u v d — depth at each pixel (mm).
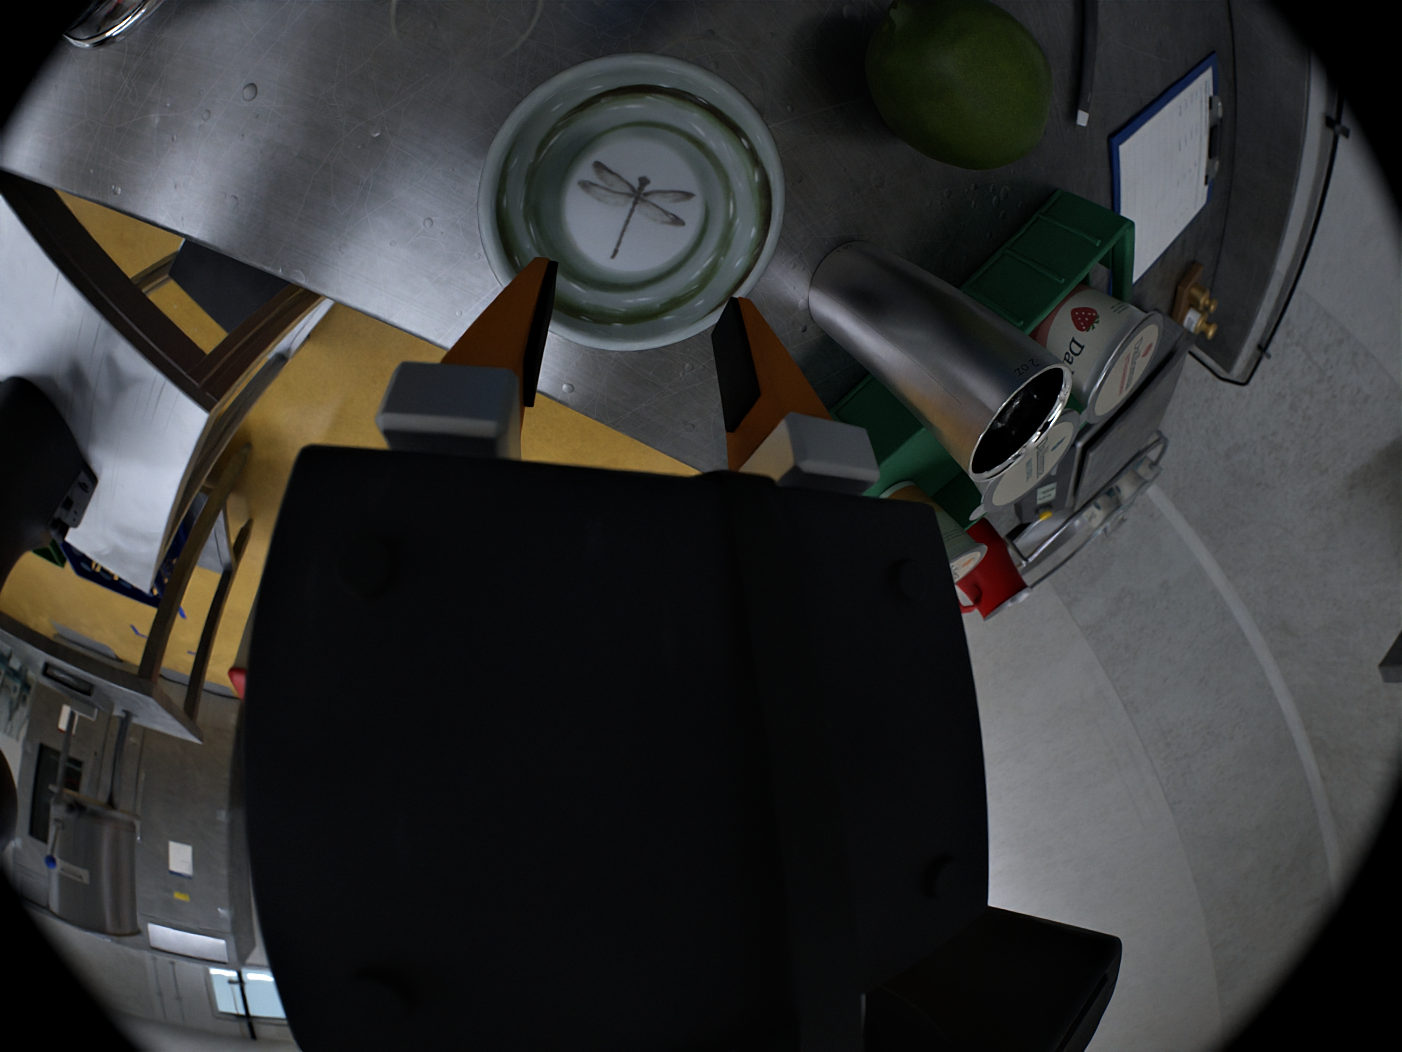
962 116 69
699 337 165
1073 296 140
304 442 891
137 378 130
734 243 125
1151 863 369
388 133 74
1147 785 496
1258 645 355
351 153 73
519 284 67
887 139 111
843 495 55
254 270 397
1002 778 836
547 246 113
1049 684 842
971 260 161
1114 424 242
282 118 53
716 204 116
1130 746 585
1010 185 129
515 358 57
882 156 117
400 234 99
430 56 61
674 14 70
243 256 76
